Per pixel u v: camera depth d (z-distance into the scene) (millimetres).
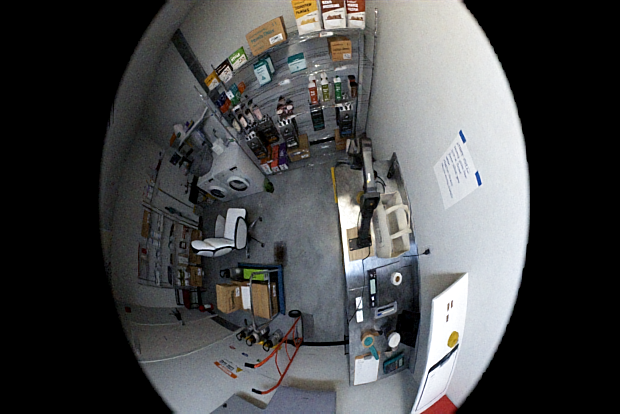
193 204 2317
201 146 1753
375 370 570
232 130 1465
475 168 192
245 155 1787
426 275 586
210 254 1079
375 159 1511
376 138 1349
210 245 1098
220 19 394
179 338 542
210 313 1723
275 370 847
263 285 1403
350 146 659
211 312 1781
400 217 712
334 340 1413
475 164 189
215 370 510
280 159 2086
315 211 2013
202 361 507
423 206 649
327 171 2159
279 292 1593
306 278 1763
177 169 1784
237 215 1676
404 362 514
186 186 2045
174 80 564
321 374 815
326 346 1321
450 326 186
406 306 693
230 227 1644
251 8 456
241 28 600
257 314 1304
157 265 862
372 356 621
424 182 615
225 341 1092
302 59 835
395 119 837
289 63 848
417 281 667
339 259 1749
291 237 1976
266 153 1869
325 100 1220
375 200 617
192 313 1344
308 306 1639
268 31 561
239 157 1631
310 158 2299
